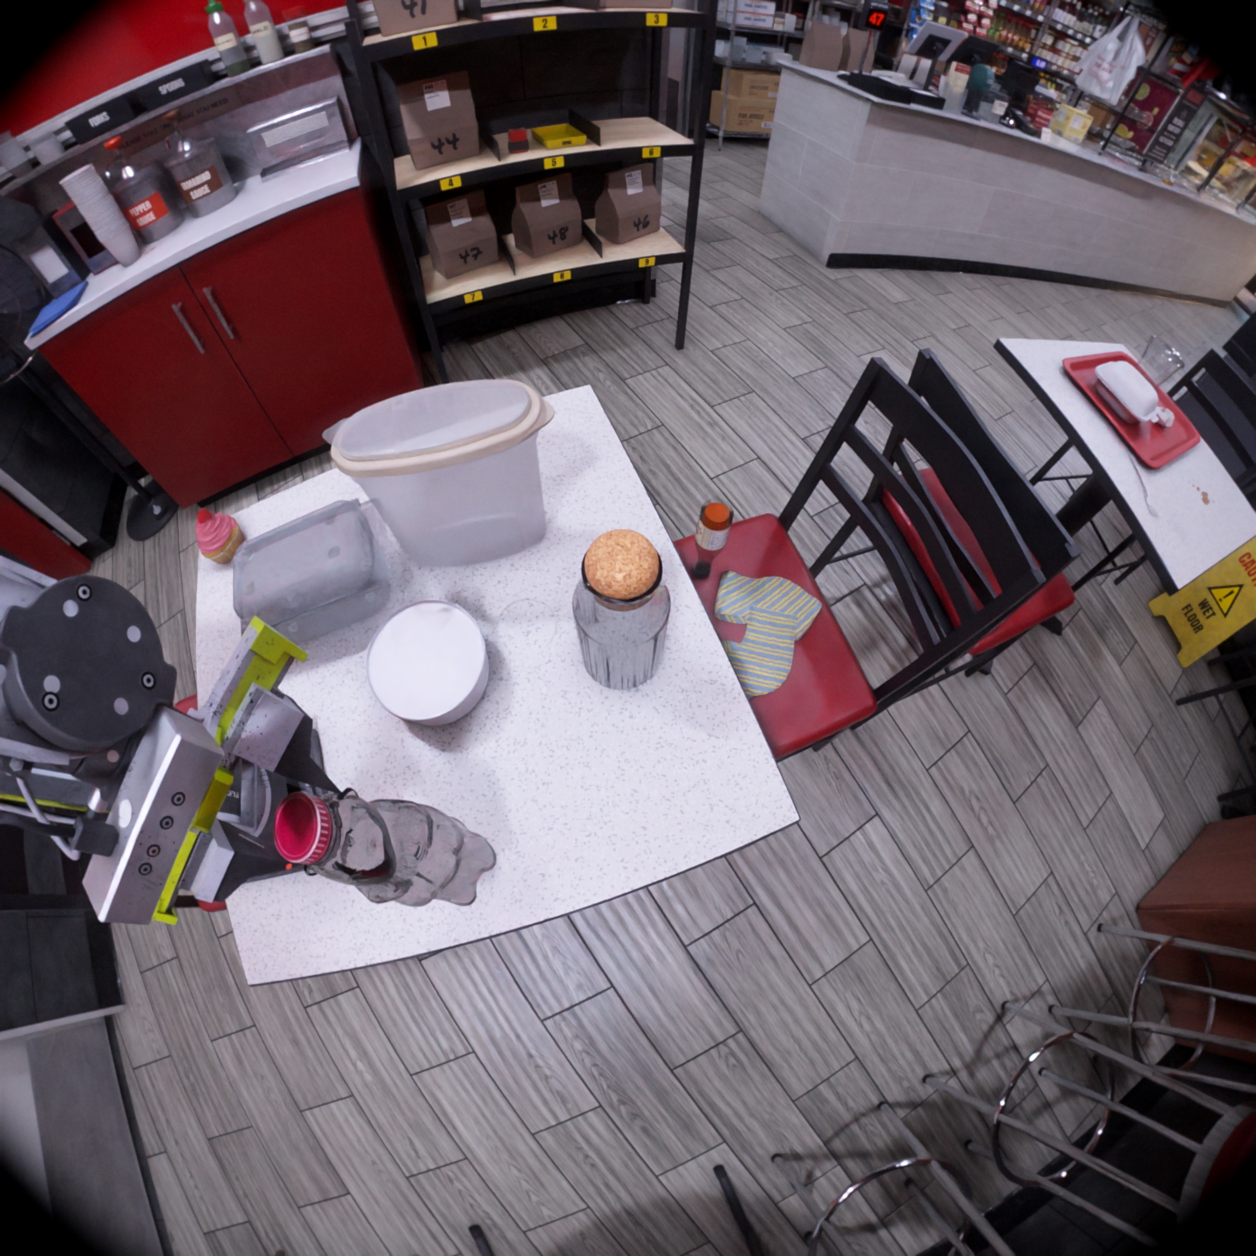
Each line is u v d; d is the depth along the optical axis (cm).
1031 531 57.9
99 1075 74.1
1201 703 127.7
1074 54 213.3
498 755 50.8
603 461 64.9
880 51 241.0
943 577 66.1
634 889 46.1
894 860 114.4
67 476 125.7
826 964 105.0
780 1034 98.3
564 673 54.2
